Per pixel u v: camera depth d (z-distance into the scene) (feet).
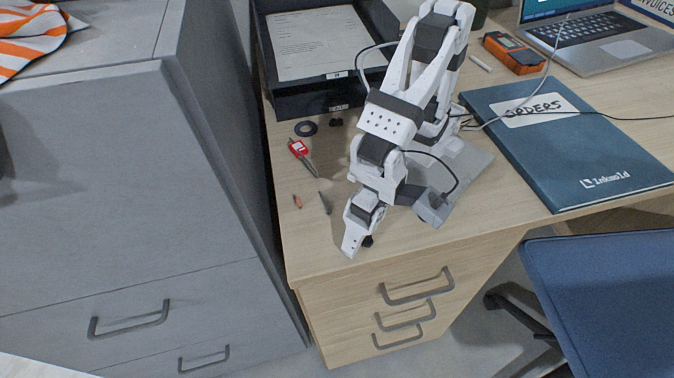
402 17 2.944
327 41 2.201
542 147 1.766
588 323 2.046
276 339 2.698
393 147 1.077
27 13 0.941
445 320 2.707
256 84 3.090
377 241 1.476
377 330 2.384
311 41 2.208
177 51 0.844
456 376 3.173
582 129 1.851
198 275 1.581
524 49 2.382
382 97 1.010
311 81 1.897
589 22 2.706
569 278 2.229
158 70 0.788
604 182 1.594
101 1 1.071
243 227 1.377
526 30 2.655
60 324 1.610
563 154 1.727
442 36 1.004
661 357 1.900
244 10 2.574
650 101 2.083
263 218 1.797
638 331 2.008
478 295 3.684
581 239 2.462
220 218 1.285
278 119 2.060
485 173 1.724
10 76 0.767
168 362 2.459
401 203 1.149
